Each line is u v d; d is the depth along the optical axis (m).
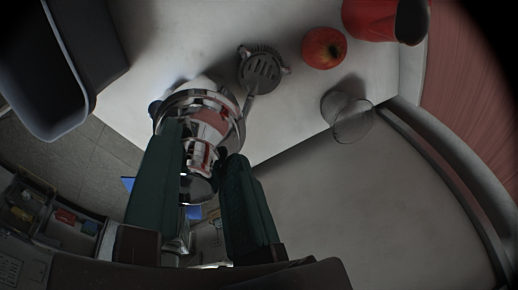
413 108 0.209
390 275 0.148
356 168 0.258
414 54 0.123
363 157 0.257
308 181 0.310
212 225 2.406
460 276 0.075
